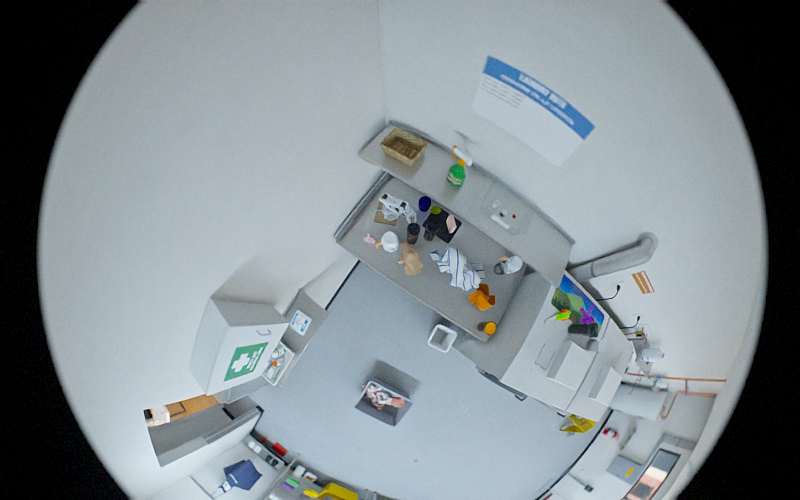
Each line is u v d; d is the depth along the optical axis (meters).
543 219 0.985
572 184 0.686
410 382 2.123
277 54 0.316
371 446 1.904
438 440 1.932
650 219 0.402
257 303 0.994
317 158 0.845
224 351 0.601
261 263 0.889
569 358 0.858
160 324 0.346
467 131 0.858
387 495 1.630
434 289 1.444
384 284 2.355
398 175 1.022
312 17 0.272
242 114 0.385
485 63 0.480
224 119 0.339
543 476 1.531
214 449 0.775
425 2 0.309
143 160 0.145
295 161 0.736
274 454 1.677
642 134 0.231
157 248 0.298
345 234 1.520
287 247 1.034
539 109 0.518
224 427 1.091
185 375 0.501
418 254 1.468
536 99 0.490
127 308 0.173
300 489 1.273
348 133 0.911
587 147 0.489
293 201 0.879
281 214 0.851
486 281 1.456
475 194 1.004
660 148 0.186
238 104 0.347
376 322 2.268
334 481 1.567
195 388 0.583
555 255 0.943
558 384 0.895
